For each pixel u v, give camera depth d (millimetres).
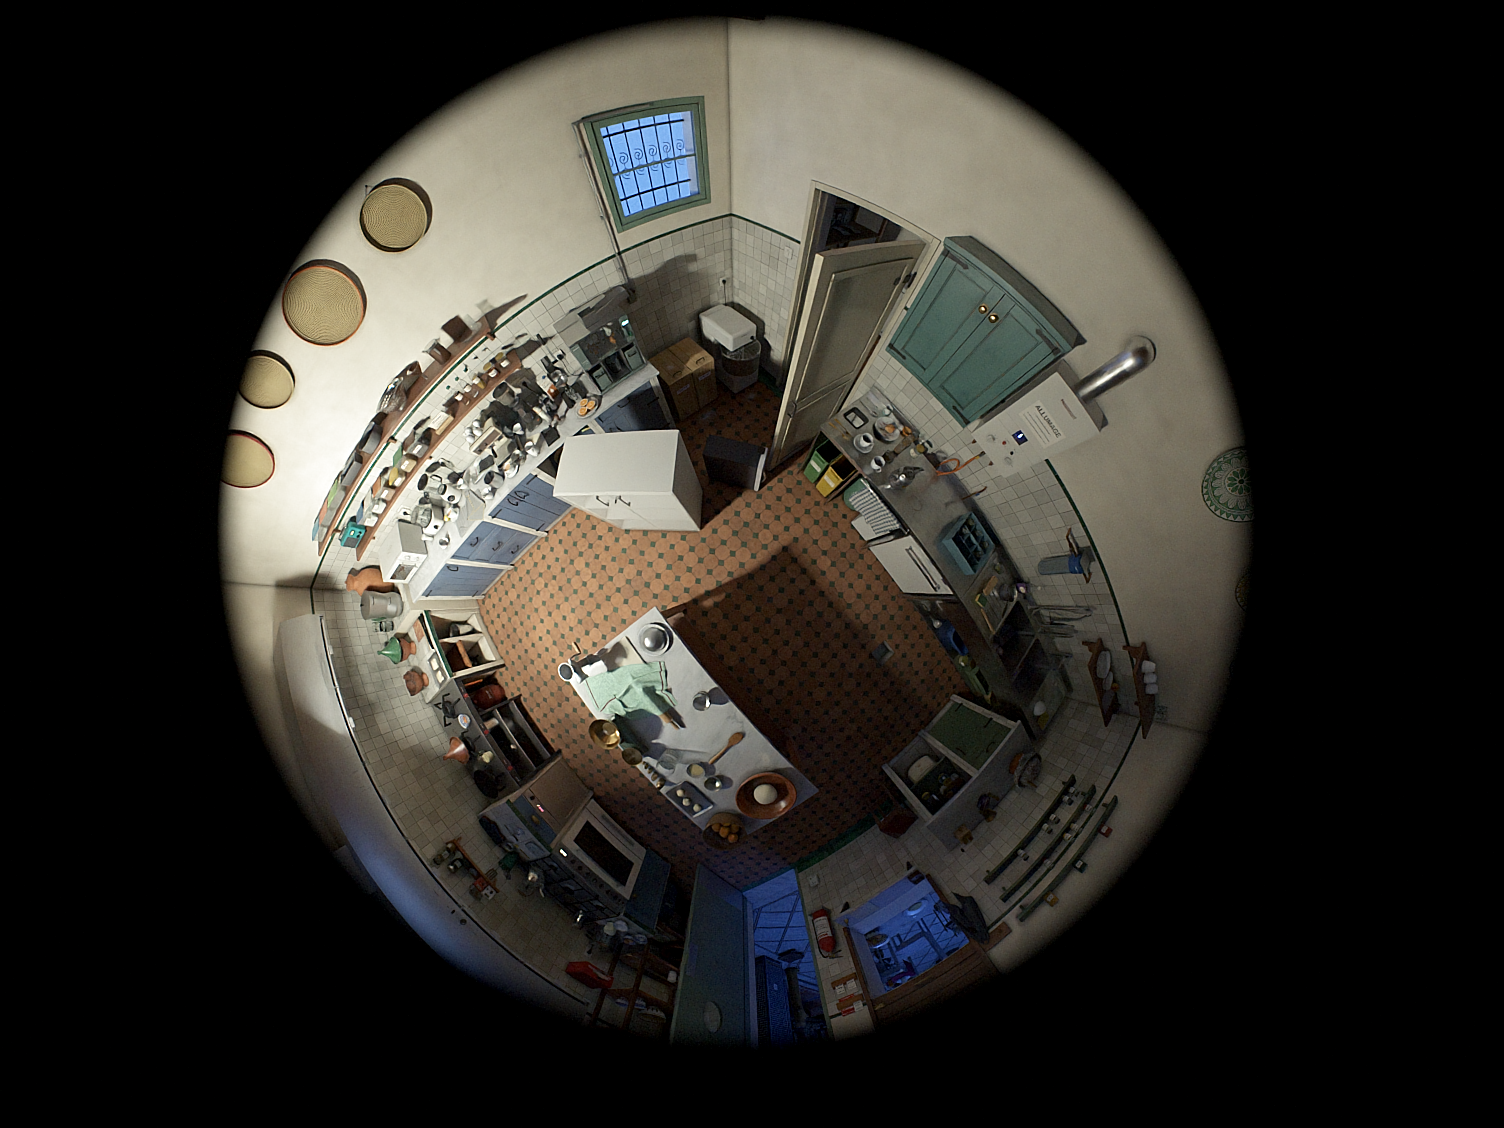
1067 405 600
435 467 1445
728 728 1403
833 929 915
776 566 2444
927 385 1135
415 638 1553
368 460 823
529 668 2236
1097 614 913
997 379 791
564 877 1052
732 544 2484
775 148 727
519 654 2261
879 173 587
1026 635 1499
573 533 2510
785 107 470
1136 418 414
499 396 1366
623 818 1914
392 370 760
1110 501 670
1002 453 1023
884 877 1186
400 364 781
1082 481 785
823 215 1080
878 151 492
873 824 1806
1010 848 737
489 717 1751
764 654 2294
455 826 885
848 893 1204
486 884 650
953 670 2210
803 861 1788
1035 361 597
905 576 2080
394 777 748
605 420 1916
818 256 655
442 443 1376
